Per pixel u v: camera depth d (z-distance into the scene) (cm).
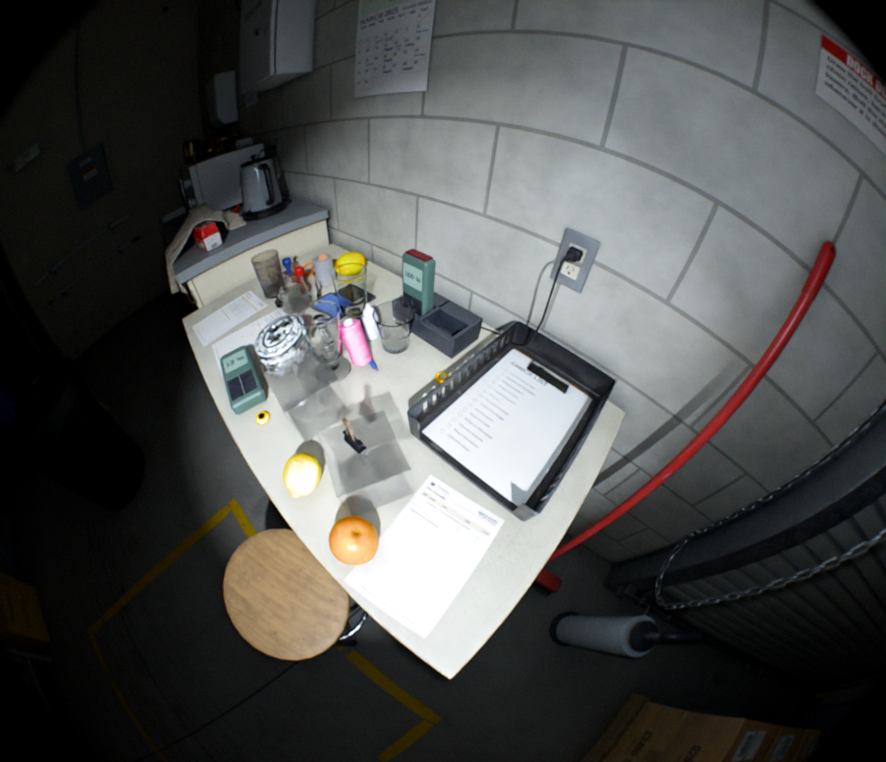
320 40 43.2
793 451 32.4
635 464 66.4
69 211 72.3
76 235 90.3
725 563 45.4
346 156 70.2
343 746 44.2
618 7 14.1
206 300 72.9
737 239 27.7
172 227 88.8
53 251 73.6
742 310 32.5
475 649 29.3
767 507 39.6
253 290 76.5
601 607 88.1
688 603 34.7
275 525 100.0
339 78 51.4
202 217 71.6
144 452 104.7
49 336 96.6
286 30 35.6
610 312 51.4
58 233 71.3
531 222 51.5
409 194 66.0
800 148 11.5
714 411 44.5
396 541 38.9
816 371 24.7
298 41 41.3
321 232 94.8
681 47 14.1
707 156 23.9
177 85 87.5
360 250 93.5
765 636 41.1
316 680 62.3
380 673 68.7
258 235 74.1
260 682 55.4
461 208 59.6
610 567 99.6
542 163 42.4
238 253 72.1
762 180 19.6
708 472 51.0
